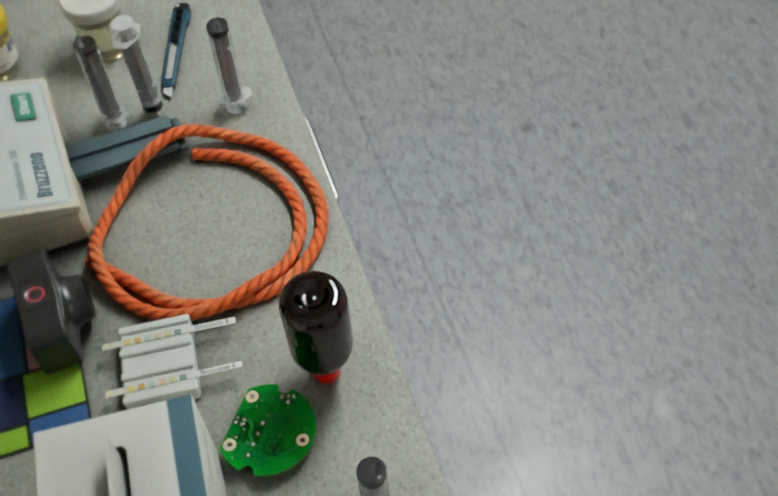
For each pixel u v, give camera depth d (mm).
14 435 792
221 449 764
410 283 1937
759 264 1927
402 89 2238
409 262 1965
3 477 774
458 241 1990
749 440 1719
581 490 1681
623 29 2319
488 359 1833
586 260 1950
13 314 859
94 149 936
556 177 2073
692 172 2065
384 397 799
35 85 938
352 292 859
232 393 808
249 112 987
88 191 937
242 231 902
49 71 1033
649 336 1846
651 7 2358
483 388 1799
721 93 2189
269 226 904
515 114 2180
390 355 821
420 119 2184
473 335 1863
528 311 1888
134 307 846
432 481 757
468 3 2394
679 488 1675
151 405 682
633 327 1858
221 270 878
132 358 812
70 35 1063
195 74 1021
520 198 2045
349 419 790
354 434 782
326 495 754
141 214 918
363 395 801
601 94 2203
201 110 991
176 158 956
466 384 1805
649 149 2106
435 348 1851
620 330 1856
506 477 1700
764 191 2028
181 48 1037
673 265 1934
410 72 2268
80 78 1025
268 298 852
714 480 1681
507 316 1884
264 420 776
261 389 792
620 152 2104
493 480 1698
